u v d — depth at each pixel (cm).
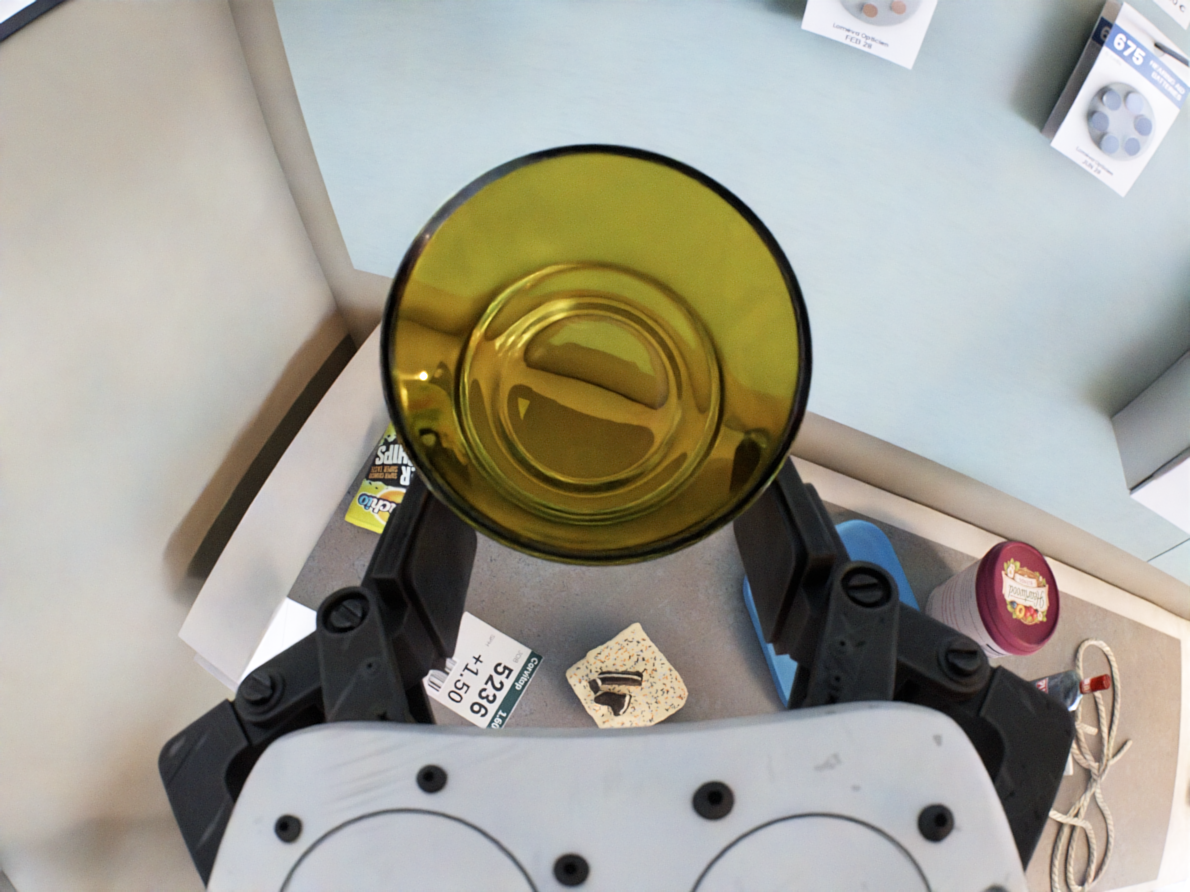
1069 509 37.8
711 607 44.9
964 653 6.4
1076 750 33.9
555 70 27.0
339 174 40.4
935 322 31.0
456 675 40.5
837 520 49.7
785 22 19.7
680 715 39.9
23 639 26.9
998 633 33.0
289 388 60.4
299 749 5.2
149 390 38.8
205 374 45.6
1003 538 49.7
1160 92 9.2
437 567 9.8
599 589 45.5
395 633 8.2
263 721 6.7
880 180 24.9
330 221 49.7
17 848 20.5
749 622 44.2
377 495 46.3
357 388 55.9
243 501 57.6
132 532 40.4
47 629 29.9
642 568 46.7
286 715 6.9
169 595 47.3
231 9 28.0
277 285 51.7
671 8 21.3
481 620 43.6
